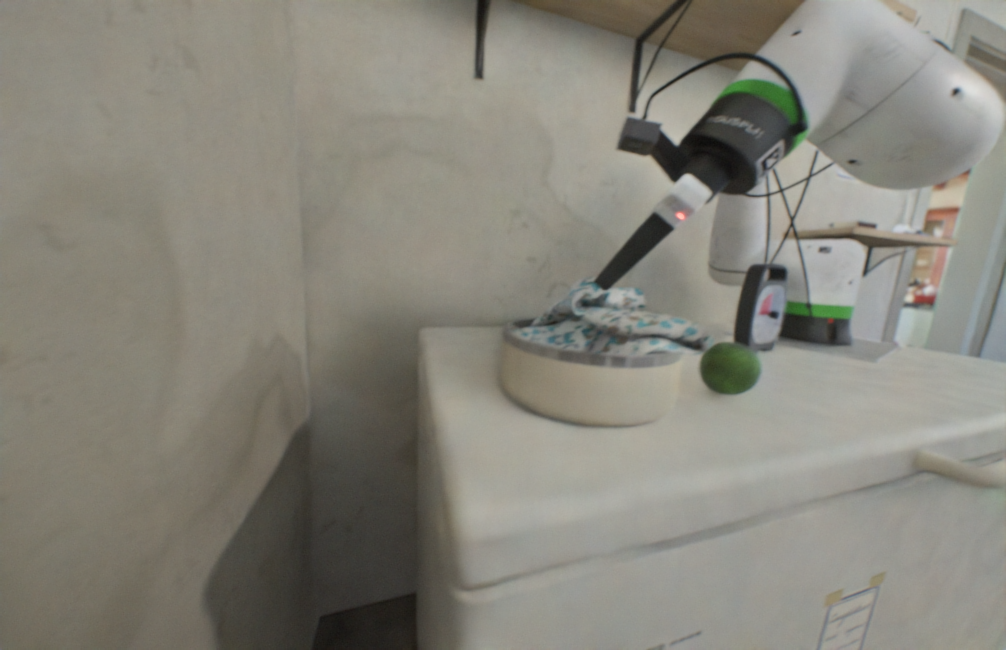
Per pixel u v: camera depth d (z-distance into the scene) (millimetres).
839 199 1236
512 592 218
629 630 260
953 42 1278
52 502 219
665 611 269
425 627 463
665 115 955
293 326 684
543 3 779
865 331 1427
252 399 503
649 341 336
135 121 286
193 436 364
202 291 380
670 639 277
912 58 287
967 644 501
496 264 879
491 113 809
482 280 875
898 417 381
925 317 2167
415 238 806
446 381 426
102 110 255
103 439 256
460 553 197
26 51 204
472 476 238
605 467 257
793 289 793
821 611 347
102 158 255
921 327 2184
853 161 346
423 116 765
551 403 327
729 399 411
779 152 328
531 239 896
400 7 715
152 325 305
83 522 240
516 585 223
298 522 717
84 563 241
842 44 295
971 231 1809
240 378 467
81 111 238
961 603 464
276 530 596
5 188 193
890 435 337
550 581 227
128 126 279
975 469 308
